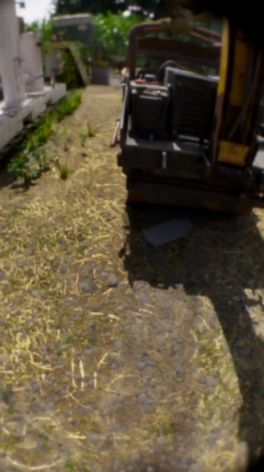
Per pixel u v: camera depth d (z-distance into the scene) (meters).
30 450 0.534
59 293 0.926
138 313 0.853
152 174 1.007
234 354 0.701
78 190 1.381
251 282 0.898
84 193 1.358
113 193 1.341
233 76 0.519
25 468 0.488
